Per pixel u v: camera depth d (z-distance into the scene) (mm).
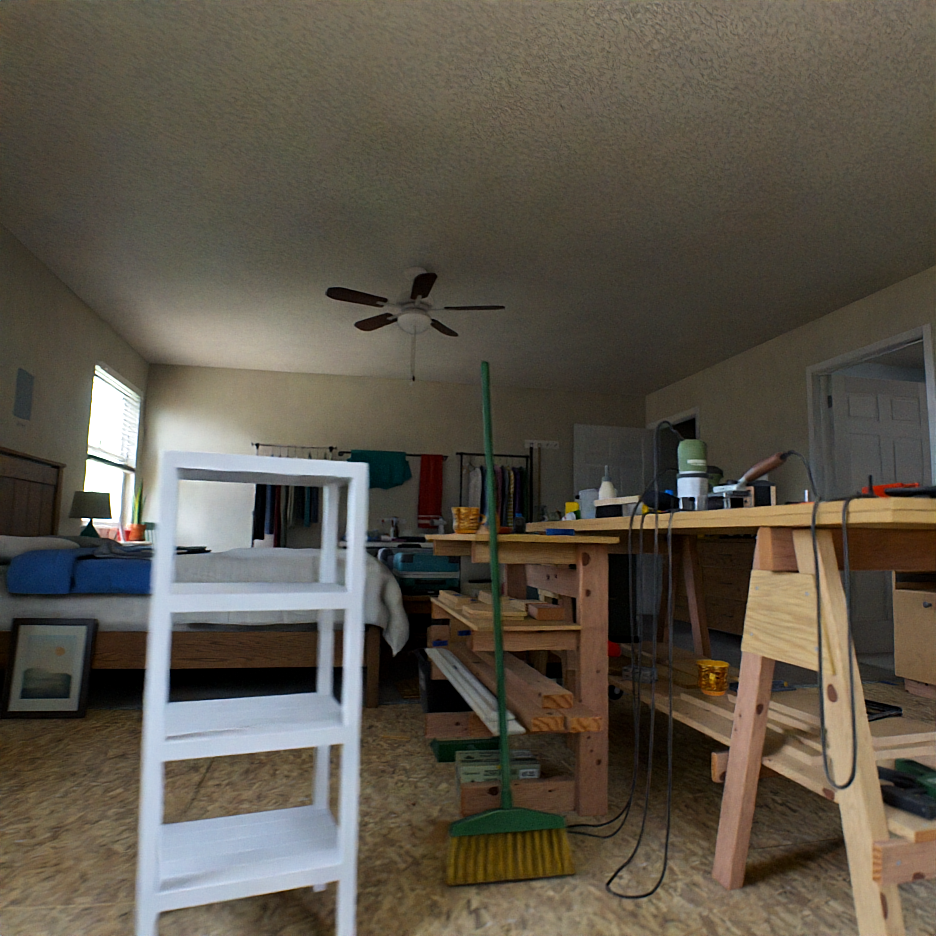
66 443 4343
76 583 2657
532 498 6795
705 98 2328
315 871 1137
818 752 1339
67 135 2595
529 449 6888
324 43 2100
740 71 2182
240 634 2823
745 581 4599
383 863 1505
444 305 4533
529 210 3189
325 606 1188
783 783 2040
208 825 1291
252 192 3053
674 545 2774
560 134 2572
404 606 3575
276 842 1229
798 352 4796
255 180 2947
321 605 1186
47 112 2445
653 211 3166
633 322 4802
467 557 6633
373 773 2094
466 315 4730
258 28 2034
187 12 1964
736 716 1404
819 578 1081
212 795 1873
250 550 4251
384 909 1312
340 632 2912
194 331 5194
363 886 1400
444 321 4870
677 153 2677
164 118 2493
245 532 6209
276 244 3609
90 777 1970
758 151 2641
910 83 2194
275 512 5804
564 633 1868
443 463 6680
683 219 3236
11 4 1914
